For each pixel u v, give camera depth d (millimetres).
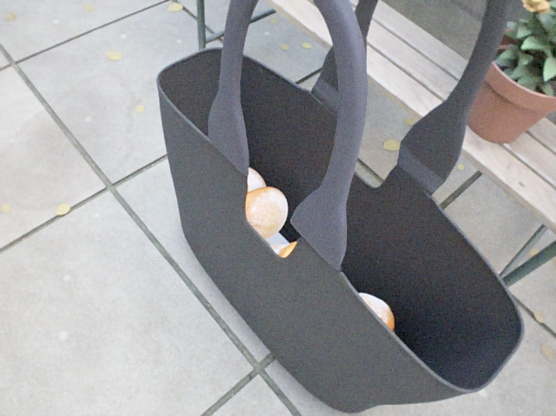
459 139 401
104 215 830
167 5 1181
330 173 299
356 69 228
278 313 561
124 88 1005
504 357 414
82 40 1077
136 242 808
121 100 985
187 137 518
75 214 825
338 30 221
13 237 787
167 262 794
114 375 685
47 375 673
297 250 444
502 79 493
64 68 1021
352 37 219
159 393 678
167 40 1106
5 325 705
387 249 615
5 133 906
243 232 519
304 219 369
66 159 888
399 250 588
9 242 782
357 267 717
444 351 564
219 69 622
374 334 416
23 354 685
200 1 894
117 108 972
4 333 698
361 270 712
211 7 1194
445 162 429
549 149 596
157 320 737
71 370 681
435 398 422
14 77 991
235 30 294
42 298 736
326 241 360
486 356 459
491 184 967
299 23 682
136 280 770
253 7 273
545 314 815
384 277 665
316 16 687
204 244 659
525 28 476
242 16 280
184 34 1124
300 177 698
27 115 937
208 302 764
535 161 574
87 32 1099
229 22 293
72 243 794
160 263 791
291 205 785
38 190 844
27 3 1133
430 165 446
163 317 741
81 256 782
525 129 551
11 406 645
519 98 492
